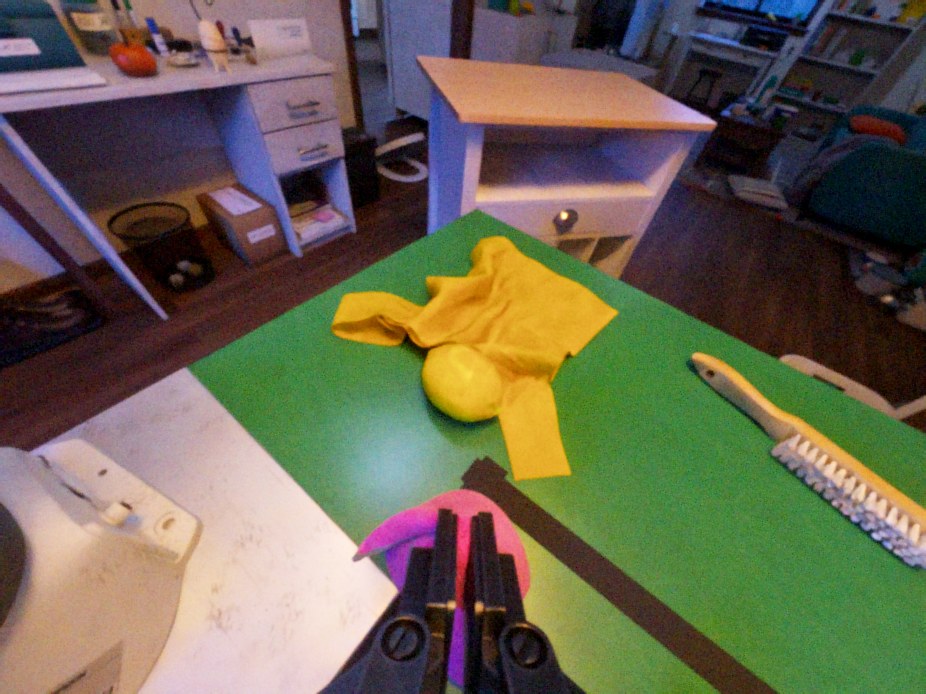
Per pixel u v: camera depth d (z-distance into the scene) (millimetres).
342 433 343
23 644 157
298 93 1302
